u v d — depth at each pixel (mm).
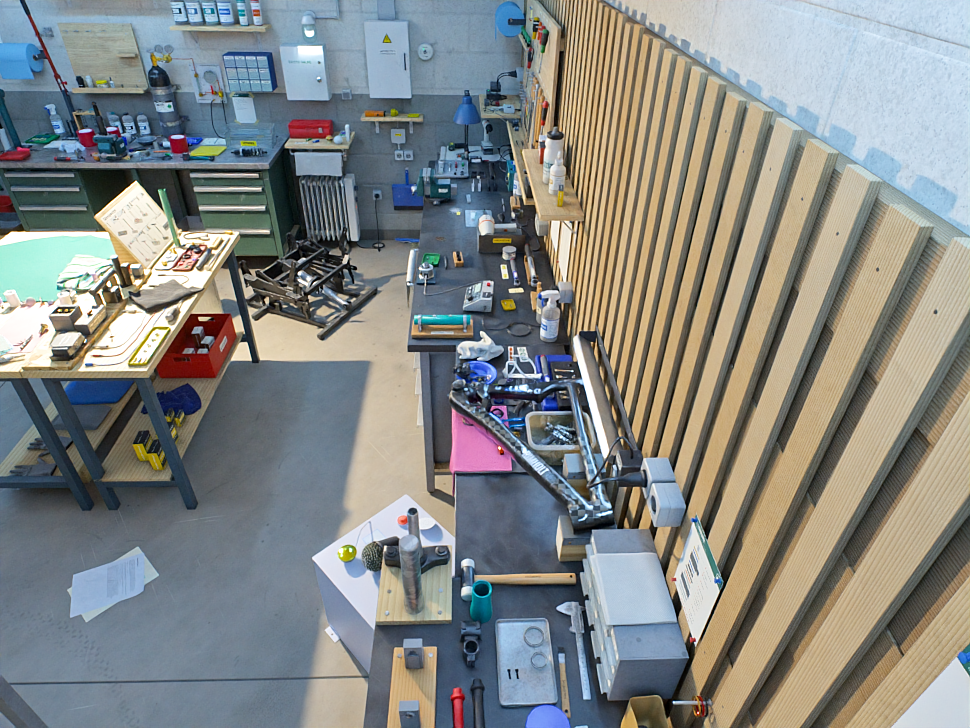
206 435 3309
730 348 1031
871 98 744
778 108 963
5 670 2275
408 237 5272
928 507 583
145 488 3001
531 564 1645
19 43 4178
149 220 3167
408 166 4908
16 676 2258
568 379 2049
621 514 1721
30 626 2416
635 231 1560
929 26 650
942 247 583
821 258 756
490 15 4298
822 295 754
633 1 1761
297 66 4325
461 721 1301
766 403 895
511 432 1880
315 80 4384
